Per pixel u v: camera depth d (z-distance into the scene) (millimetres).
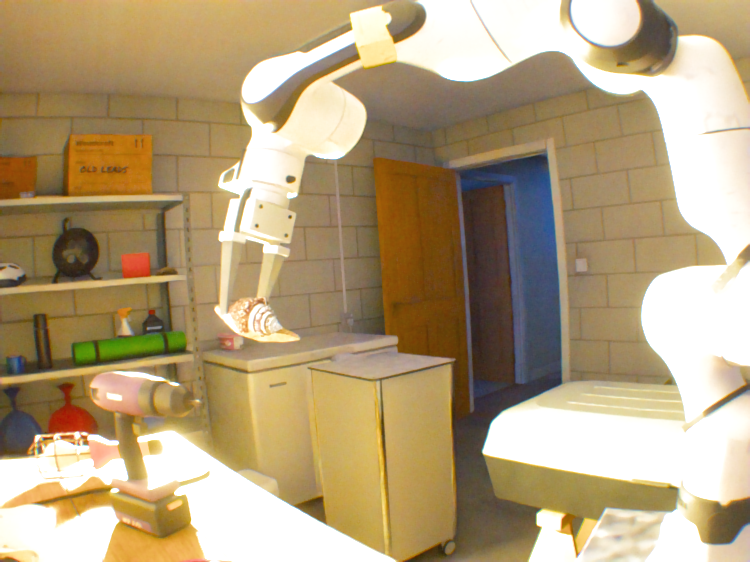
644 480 1222
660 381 3017
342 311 3781
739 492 420
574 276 3502
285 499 2643
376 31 529
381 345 3083
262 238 738
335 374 2015
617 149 3142
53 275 2526
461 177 4693
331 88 642
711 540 431
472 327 5631
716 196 419
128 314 2588
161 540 635
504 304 5303
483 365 5550
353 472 2007
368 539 1964
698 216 444
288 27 2238
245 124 3305
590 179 3332
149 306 2892
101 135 2333
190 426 2665
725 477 430
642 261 3086
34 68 2108
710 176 420
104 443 888
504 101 3582
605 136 3198
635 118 3004
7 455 2029
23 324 2404
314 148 685
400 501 1921
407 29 522
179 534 658
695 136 422
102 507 731
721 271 464
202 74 2682
